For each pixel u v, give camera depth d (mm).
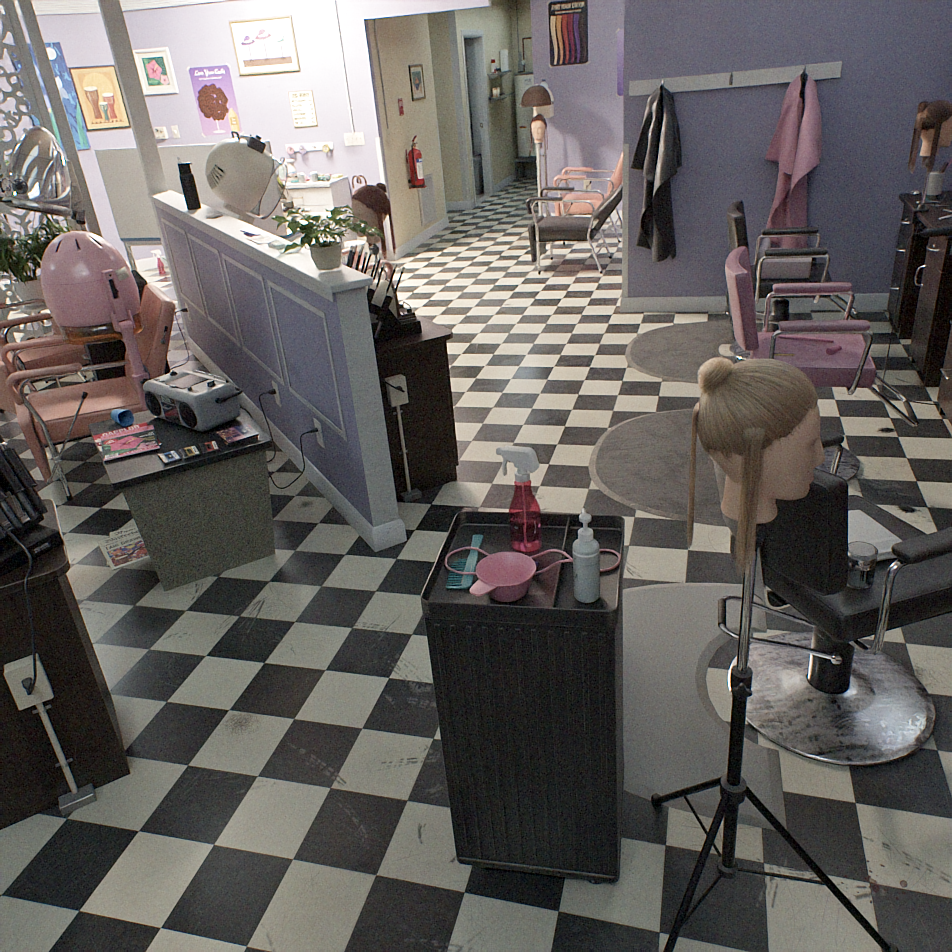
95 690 2337
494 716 1790
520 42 12857
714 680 2638
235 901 2080
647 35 5478
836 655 2387
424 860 2135
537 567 1821
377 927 1985
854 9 5136
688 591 3052
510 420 4644
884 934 1881
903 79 5232
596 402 4776
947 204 4860
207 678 2852
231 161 4894
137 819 2337
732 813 1755
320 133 8265
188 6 8049
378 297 3628
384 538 3497
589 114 9192
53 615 2200
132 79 5543
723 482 2242
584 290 7001
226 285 4591
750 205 5780
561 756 1811
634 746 2404
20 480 2191
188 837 2266
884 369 4857
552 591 1736
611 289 6956
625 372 5173
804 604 2183
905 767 2283
